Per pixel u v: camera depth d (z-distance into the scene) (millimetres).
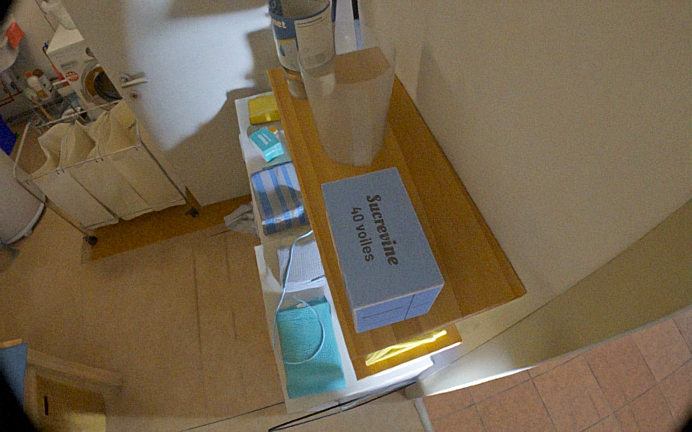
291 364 902
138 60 1350
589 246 274
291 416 1600
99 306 1897
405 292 289
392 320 357
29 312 1862
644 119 197
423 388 1137
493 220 419
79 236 2155
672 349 1678
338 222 327
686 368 1610
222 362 1739
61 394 1308
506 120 339
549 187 305
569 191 281
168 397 1639
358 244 314
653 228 201
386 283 294
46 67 2556
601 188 247
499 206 397
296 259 1044
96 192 1825
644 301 218
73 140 1784
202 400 1636
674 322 1759
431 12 418
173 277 1997
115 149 1793
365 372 621
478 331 561
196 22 1306
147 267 2033
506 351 455
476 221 437
